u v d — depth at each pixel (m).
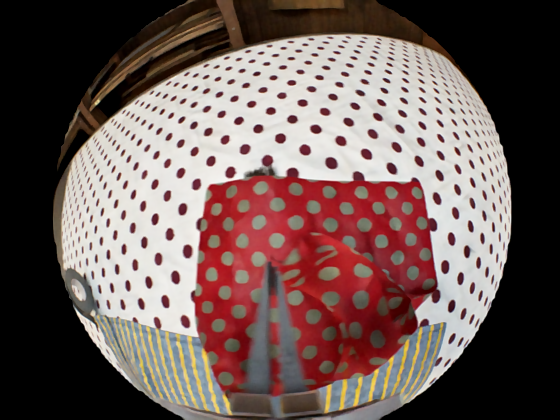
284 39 0.389
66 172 0.408
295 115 0.295
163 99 0.366
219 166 0.282
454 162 0.241
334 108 0.292
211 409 0.167
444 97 0.286
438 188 0.234
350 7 0.608
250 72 0.348
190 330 0.217
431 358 0.158
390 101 0.288
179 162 0.296
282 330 0.087
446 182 0.234
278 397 0.174
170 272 0.243
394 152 0.258
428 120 0.270
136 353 0.200
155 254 0.254
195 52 0.613
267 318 0.096
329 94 0.303
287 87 0.319
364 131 0.273
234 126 0.303
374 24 0.723
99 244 0.274
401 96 0.291
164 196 0.280
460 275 0.192
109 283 0.248
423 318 0.186
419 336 0.176
